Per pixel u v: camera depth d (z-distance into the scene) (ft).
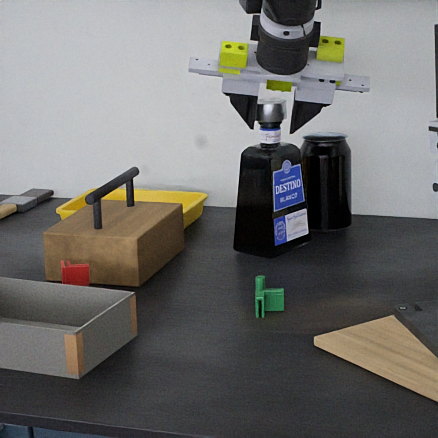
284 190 4.932
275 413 3.539
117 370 3.883
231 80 4.687
